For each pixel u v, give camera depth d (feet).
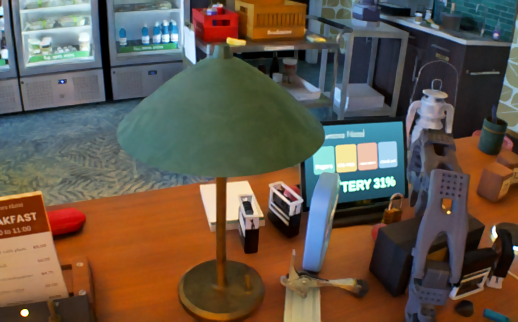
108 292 2.077
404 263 2.029
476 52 9.937
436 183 1.693
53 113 12.018
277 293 2.153
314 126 1.642
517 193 3.146
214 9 7.116
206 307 1.956
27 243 1.636
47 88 11.686
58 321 1.500
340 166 2.745
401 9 12.379
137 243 2.458
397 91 11.793
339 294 2.156
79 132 10.874
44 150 9.843
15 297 1.713
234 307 1.966
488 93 10.788
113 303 2.012
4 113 11.913
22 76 11.723
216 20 7.230
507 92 10.829
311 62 18.272
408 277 2.102
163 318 1.954
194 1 12.342
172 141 1.406
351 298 2.130
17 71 11.318
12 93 11.305
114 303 2.013
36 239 1.646
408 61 11.796
